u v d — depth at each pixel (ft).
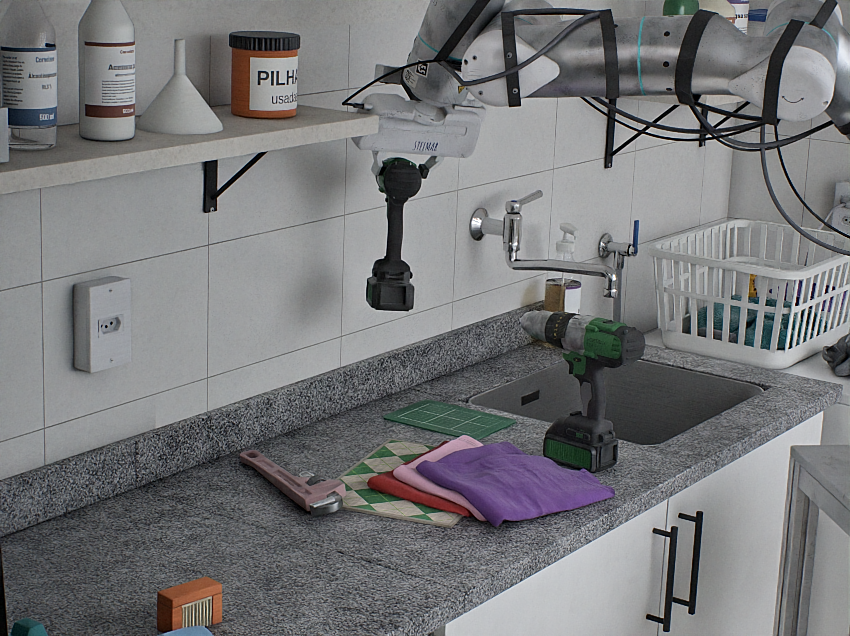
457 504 7.876
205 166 8.154
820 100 7.271
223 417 8.489
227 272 8.435
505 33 7.536
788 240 12.744
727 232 11.919
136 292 7.940
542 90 7.621
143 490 8.045
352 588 7.044
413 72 8.139
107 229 7.718
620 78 7.476
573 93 7.614
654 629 8.858
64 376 7.660
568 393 10.572
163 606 6.537
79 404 7.766
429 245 9.822
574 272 9.848
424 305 9.886
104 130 6.996
